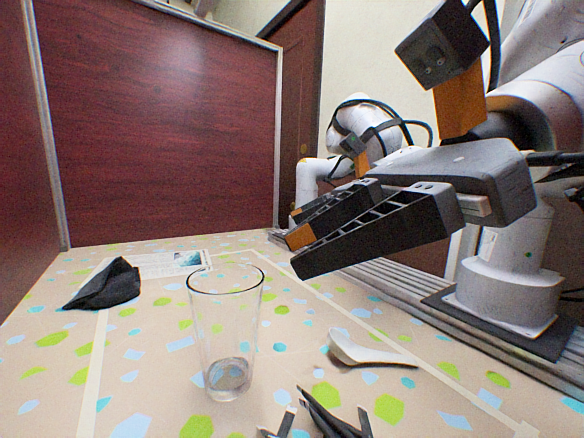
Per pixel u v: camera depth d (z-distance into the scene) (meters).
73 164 0.771
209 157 0.997
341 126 0.607
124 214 0.871
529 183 0.119
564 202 0.614
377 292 0.551
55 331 0.398
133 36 0.792
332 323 0.447
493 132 0.165
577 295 0.610
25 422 0.256
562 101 0.151
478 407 0.292
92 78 0.757
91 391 0.293
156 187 0.911
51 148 0.723
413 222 0.137
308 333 0.417
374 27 0.907
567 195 0.329
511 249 0.376
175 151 0.924
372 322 0.455
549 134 0.153
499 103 0.172
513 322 0.372
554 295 0.373
